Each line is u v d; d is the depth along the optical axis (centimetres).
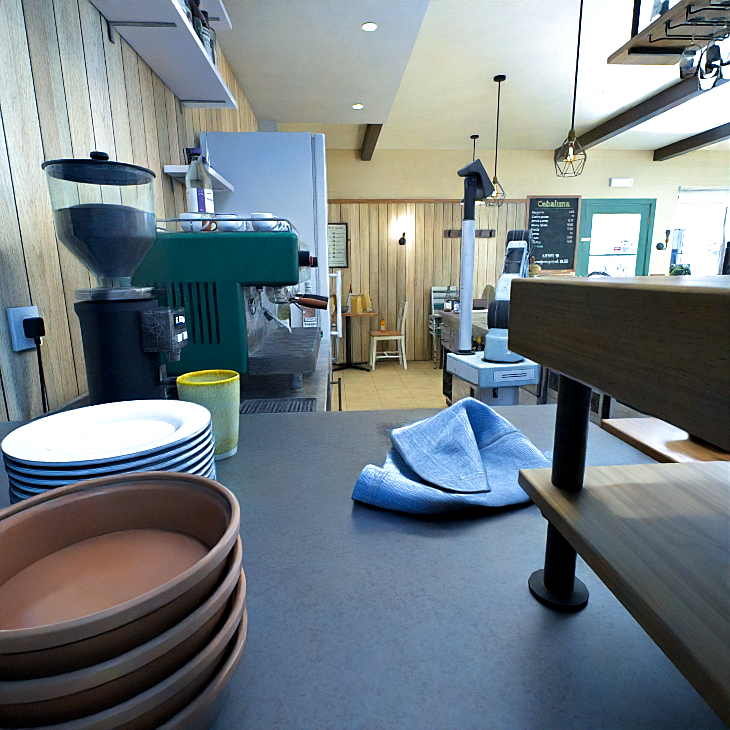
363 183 593.0
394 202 598.6
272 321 183.9
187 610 22.4
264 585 37.0
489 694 27.3
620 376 20.9
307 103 364.8
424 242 613.5
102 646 19.5
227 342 128.7
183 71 166.3
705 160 615.6
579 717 25.8
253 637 31.8
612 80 379.0
